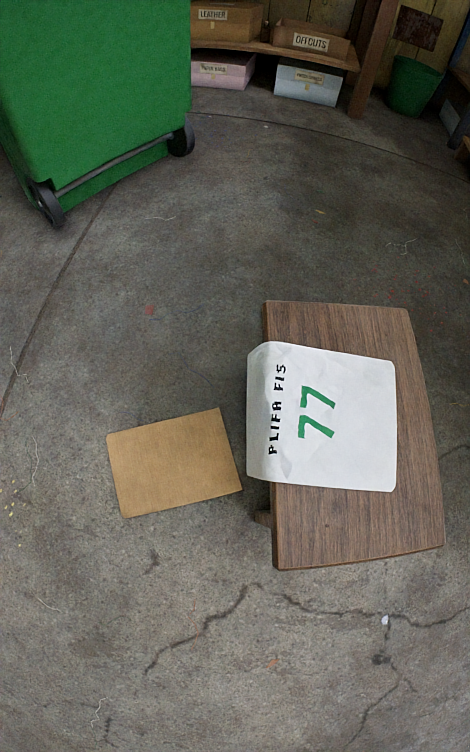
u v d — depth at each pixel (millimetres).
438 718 386
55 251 743
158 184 848
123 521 536
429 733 370
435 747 347
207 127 984
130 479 561
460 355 706
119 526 532
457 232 876
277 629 481
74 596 476
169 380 638
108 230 774
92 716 379
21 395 604
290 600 503
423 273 791
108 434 588
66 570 493
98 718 379
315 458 342
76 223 780
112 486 557
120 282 715
